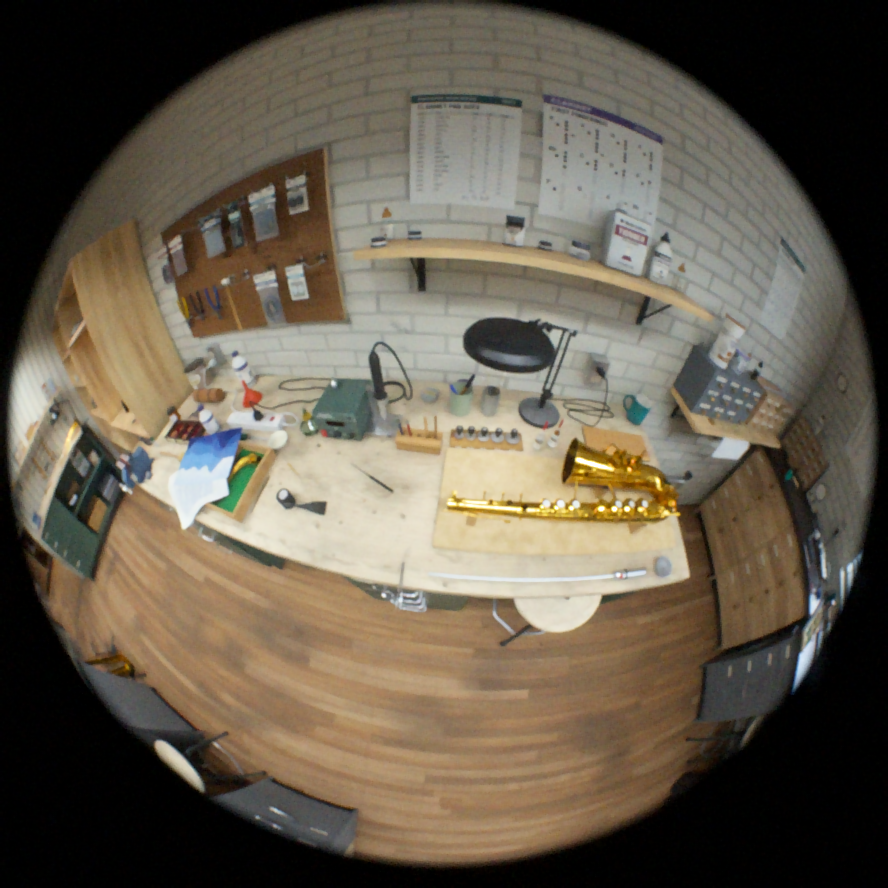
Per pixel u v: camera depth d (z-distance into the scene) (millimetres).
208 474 669
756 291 421
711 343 663
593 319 745
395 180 512
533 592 523
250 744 442
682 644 841
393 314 840
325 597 1199
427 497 692
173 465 711
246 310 801
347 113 328
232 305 740
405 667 979
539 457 760
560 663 956
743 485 968
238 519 593
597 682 838
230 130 254
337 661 966
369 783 446
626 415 901
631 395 863
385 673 950
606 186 426
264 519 621
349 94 272
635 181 380
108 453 1315
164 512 1371
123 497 1349
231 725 494
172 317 830
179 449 765
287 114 284
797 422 628
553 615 713
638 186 388
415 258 690
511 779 475
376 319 857
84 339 536
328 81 213
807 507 440
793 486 555
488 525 623
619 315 715
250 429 843
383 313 840
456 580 548
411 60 182
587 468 601
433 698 867
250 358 1020
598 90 174
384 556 583
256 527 602
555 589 523
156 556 1110
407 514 658
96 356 707
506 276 703
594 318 742
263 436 822
